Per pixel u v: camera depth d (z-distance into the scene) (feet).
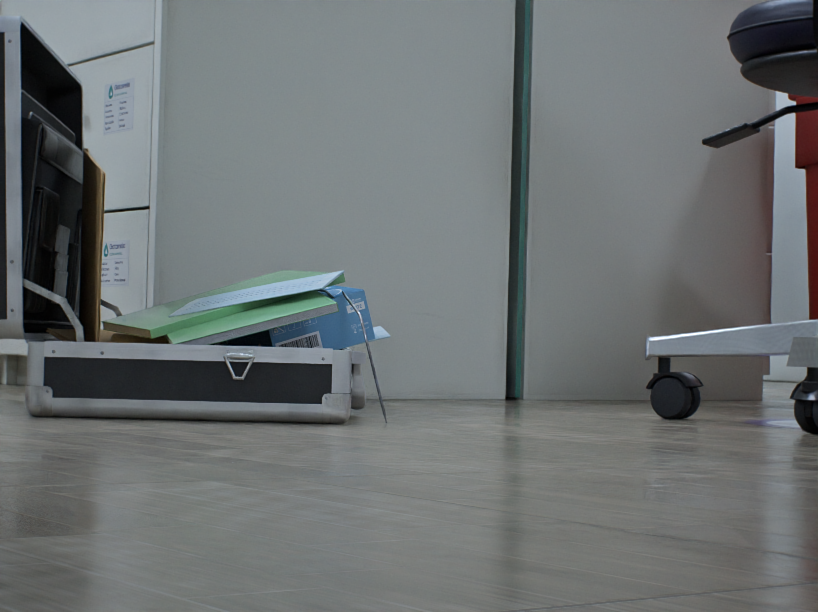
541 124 8.387
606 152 8.643
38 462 3.583
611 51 8.663
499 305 8.231
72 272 6.453
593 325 8.592
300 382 5.473
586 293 8.564
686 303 8.981
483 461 3.971
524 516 2.739
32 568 1.991
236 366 5.463
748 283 9.260
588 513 2.816
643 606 1.827
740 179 9.223
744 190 9.241
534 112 8.361
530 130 8.346
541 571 2.085
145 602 1.763
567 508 2.892
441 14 8.022
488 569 2.090
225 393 5.460
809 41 6.053
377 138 7.805
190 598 1.797
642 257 8.792
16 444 4.123
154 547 2.216
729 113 9.172
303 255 7.568
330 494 3.032
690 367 8.999
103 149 7.553
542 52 8.391
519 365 8.258
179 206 7.201
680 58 8.953
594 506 2.940
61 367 5.435
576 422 6.077
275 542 2.305
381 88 7.818
